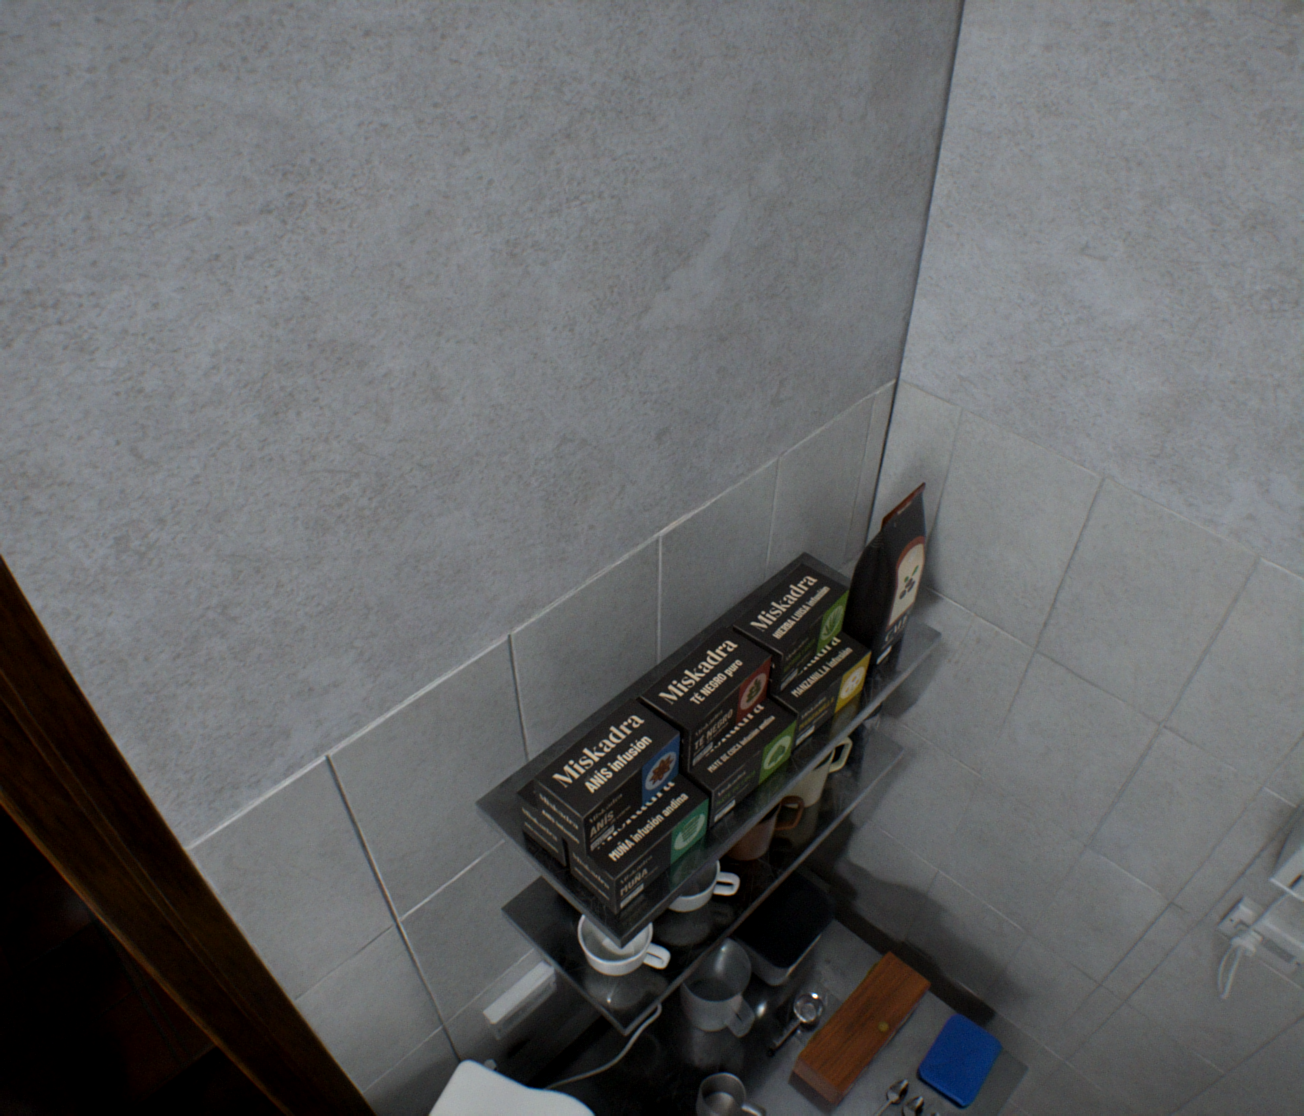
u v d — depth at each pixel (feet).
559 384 2.499
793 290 3.105
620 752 2.795
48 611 1.707
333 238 1.794
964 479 4.030
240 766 2.295
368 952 3.138
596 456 2.769
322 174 1.706
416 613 2.521
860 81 2.798
